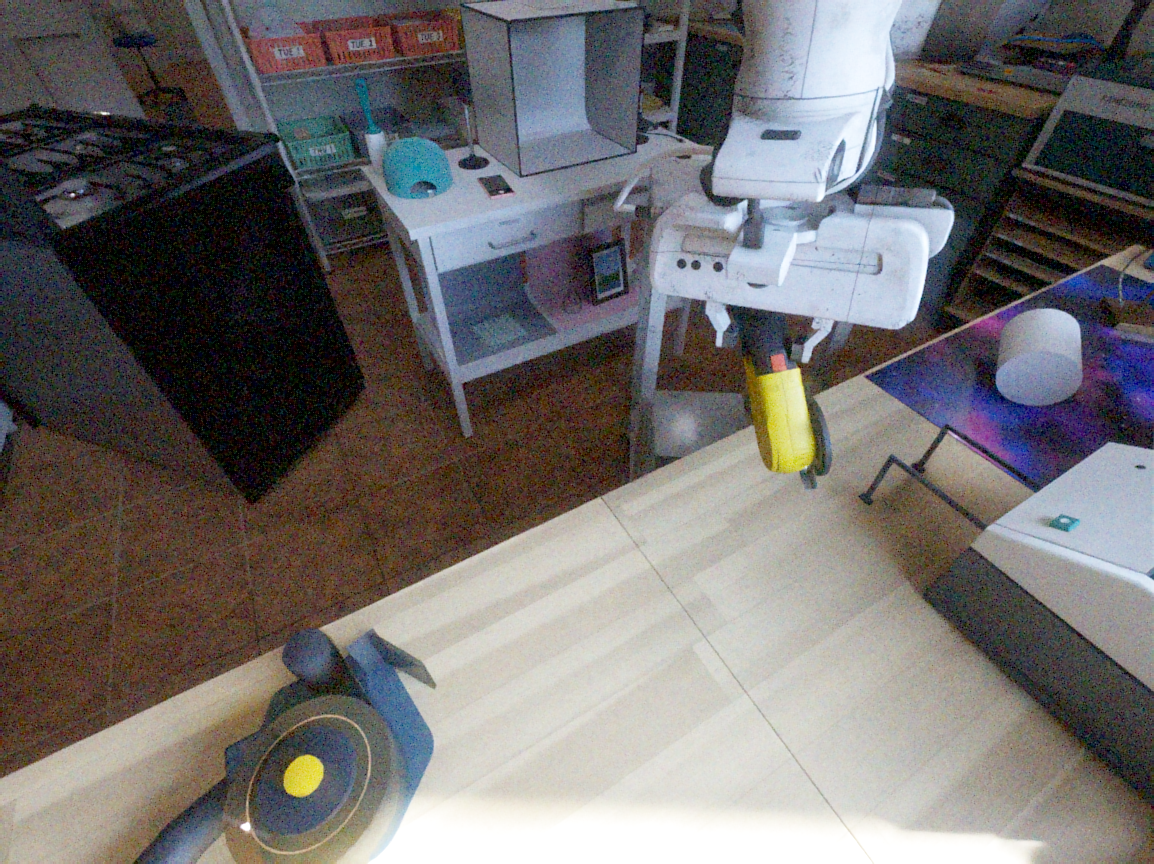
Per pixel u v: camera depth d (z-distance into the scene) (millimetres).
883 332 2284
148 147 1308
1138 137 1548
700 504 554
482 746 399
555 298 2016
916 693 422
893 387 679
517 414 1946
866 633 457
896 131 2139
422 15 2504
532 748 398
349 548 1553
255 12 2217
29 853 357
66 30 3157
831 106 300
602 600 480
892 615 468
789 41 291
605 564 506
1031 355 615
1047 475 575
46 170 1300
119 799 377
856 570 499
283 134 2485
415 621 468
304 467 1775
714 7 3182
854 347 2211
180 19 5927
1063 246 1854
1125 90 1538
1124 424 629
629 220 1623
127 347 1194
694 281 426
